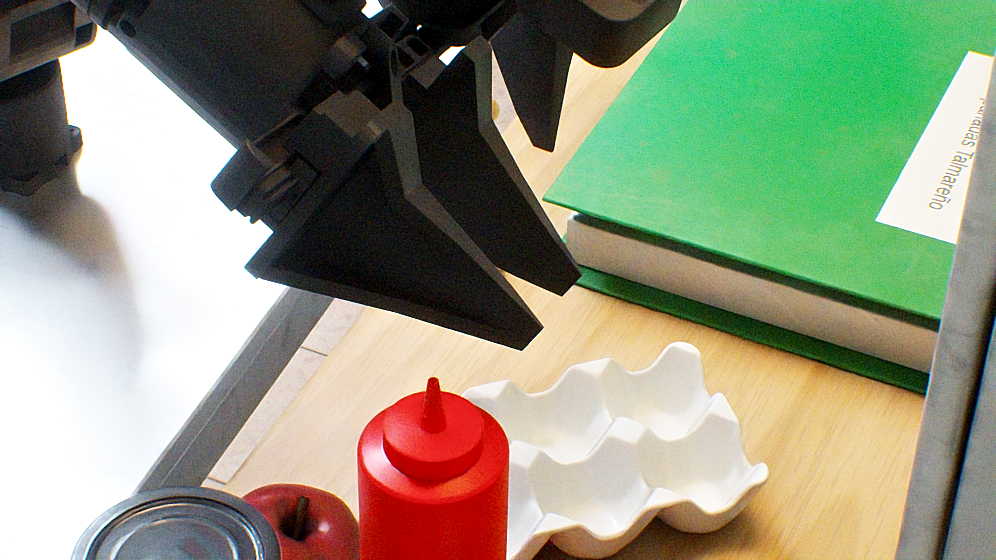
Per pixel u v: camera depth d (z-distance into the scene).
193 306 1.114
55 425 1.048
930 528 0.551
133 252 1.145
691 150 1.113
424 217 0.628
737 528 0.983
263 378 1.132
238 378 1.102
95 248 1.147
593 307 1.095
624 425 0.981
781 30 1.195
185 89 0.658
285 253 0.644
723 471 0.992
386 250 0.645
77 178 1.192
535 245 0.696
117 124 1.229
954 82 1.160
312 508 0.908
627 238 1.090
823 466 1.013
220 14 0.644
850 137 1.123
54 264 1.137
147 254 1.144
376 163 0.635
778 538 0.979
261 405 2.302
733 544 0.976
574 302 1.097
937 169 1.103
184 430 1.049
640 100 1.145
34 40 1.107
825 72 1.166
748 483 0.958
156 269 1.135
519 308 0.644
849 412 1.041
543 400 1.015
